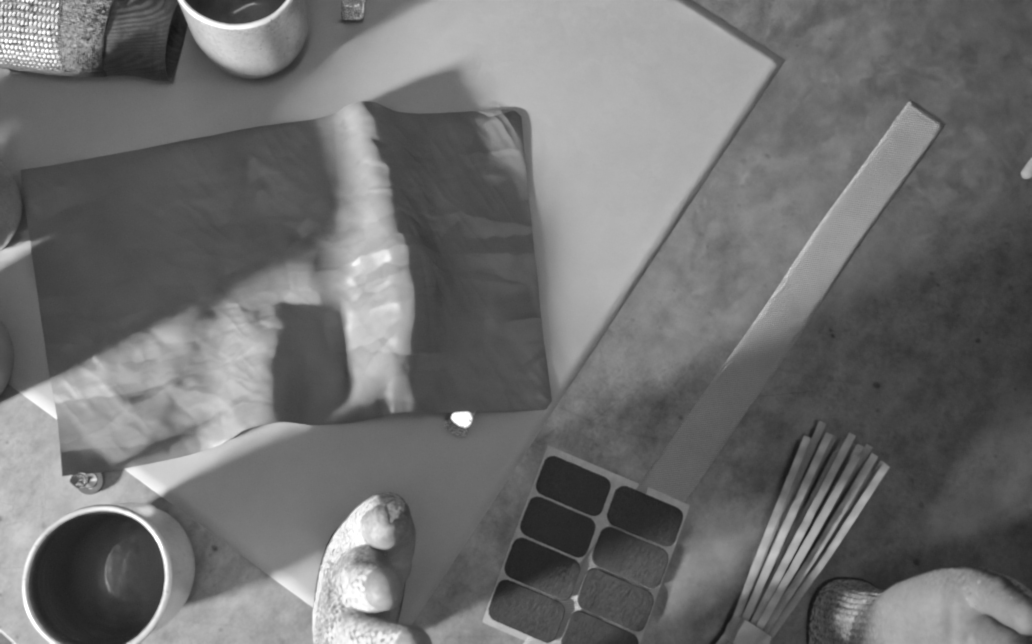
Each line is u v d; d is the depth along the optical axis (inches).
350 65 28.12
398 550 20.61
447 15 28.56
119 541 24.84
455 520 25.55
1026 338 27.13
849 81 28.58
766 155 28.00
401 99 27.96
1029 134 28.42
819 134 28.19
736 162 27.92
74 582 23.99
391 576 16.71
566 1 28.79
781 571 24.48
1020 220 27.86
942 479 26.23
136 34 26.31
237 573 25.09
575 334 26.70
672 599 25.33
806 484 24.96
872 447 25.60
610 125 28.02
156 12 26.45
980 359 26.96
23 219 26.84
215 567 25.10
